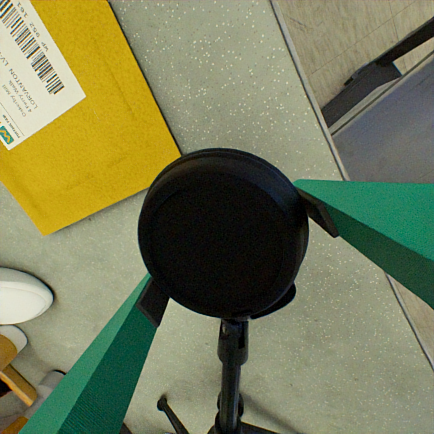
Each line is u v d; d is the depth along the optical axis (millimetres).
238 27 137
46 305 266
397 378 204
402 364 198
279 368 235
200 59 147
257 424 277
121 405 56
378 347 197
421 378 199
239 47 140
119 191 189
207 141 166
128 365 63
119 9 148
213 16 138
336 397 230
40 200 204
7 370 355
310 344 214
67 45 148
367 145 250
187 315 237
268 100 147
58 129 170
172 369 277
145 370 291
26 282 254
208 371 263
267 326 218
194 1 137
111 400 55
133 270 231
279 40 134
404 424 221
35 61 155
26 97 166
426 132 235
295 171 159
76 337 299
